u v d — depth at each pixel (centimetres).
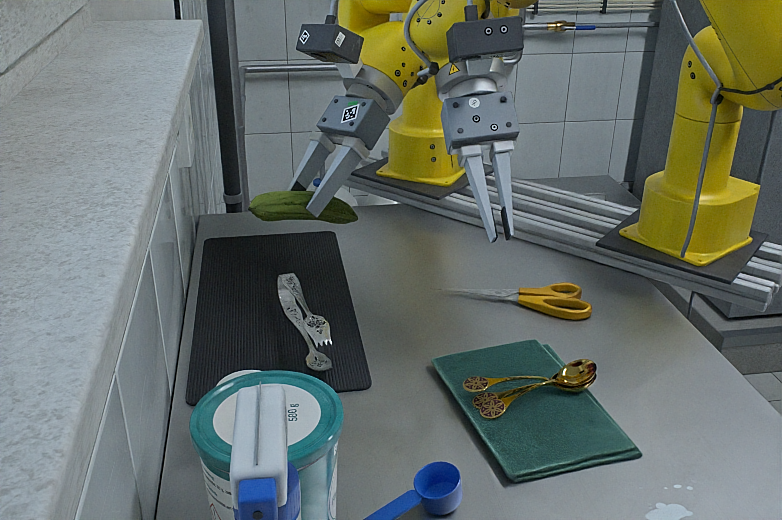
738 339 230.8
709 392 79.5
